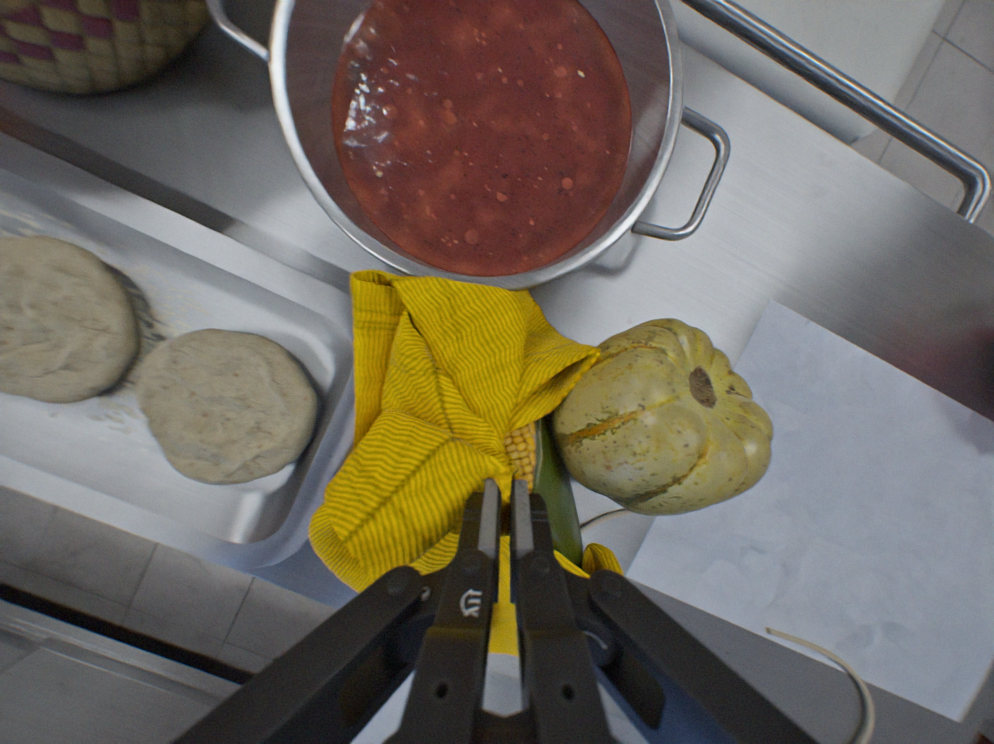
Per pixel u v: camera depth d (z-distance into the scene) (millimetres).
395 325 165
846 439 217
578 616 80
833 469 218
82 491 168
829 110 332
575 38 176
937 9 324
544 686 58
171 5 151
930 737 241
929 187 1103
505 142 178
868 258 208
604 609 77
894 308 212
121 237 172
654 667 67
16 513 1004
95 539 1025
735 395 143
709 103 194
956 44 1068
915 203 207
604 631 78
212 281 180
